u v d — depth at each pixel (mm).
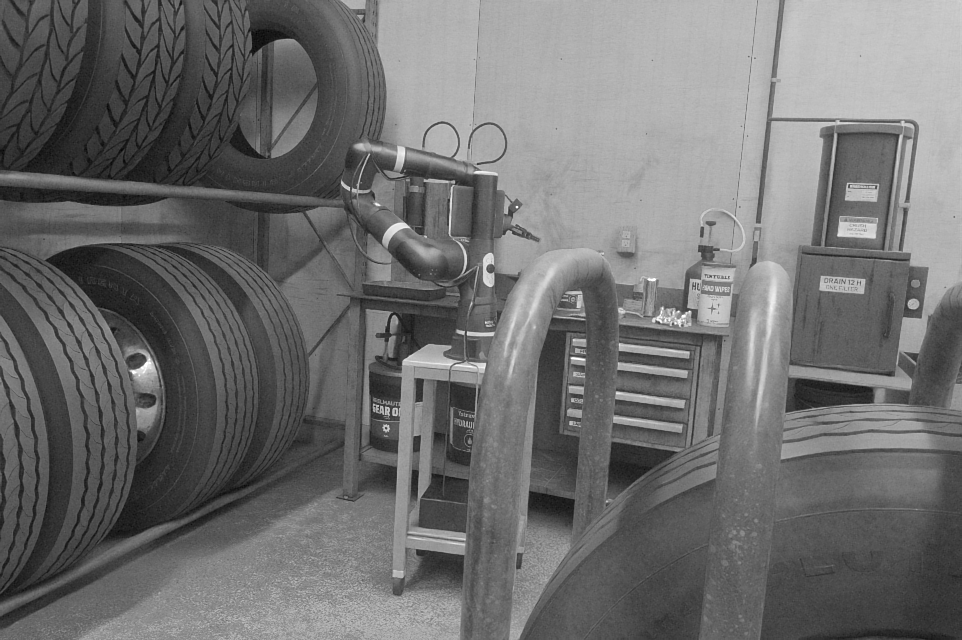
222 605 2441
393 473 3777
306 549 2878
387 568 2764
